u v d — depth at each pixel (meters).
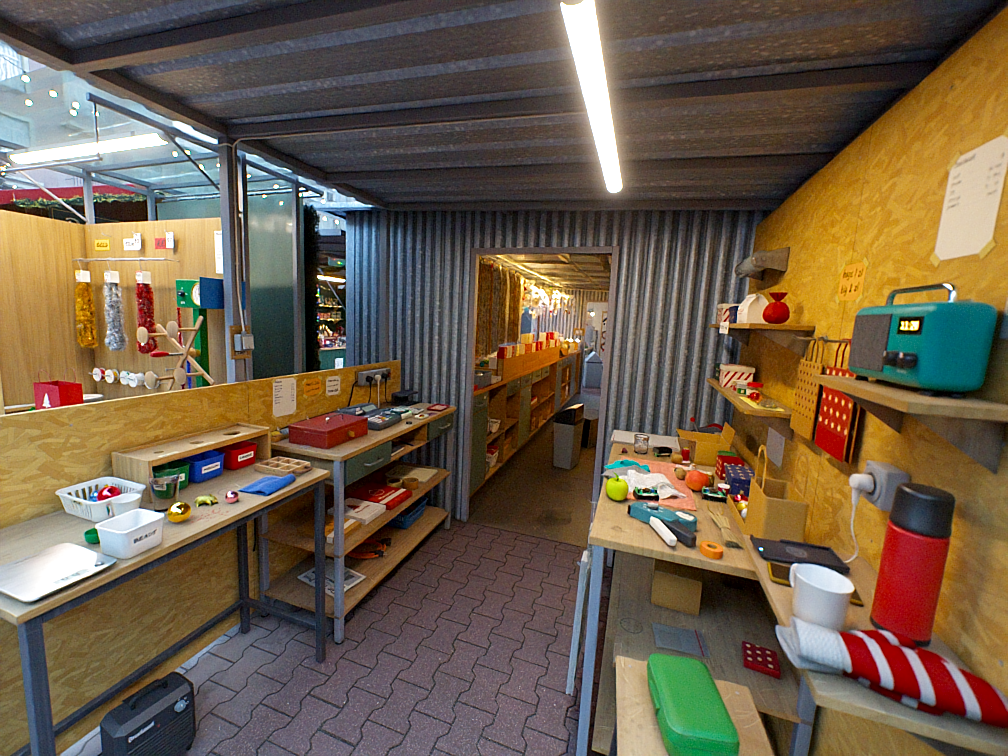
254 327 2.675
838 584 0.771
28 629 0.906
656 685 0.933
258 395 1.997
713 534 1.316
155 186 2.772
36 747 0.939
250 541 2.026
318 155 2.053
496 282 3.534
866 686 0.619
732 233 2.384
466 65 1.202
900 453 0.891
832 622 0.730
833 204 1.339
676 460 1.957
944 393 0.741
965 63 0.805
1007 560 0.622
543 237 2.729
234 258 1.839
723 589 1.680
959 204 0.785
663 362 2.579
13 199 3.511
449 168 2.060
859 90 1.084
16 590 0.926
